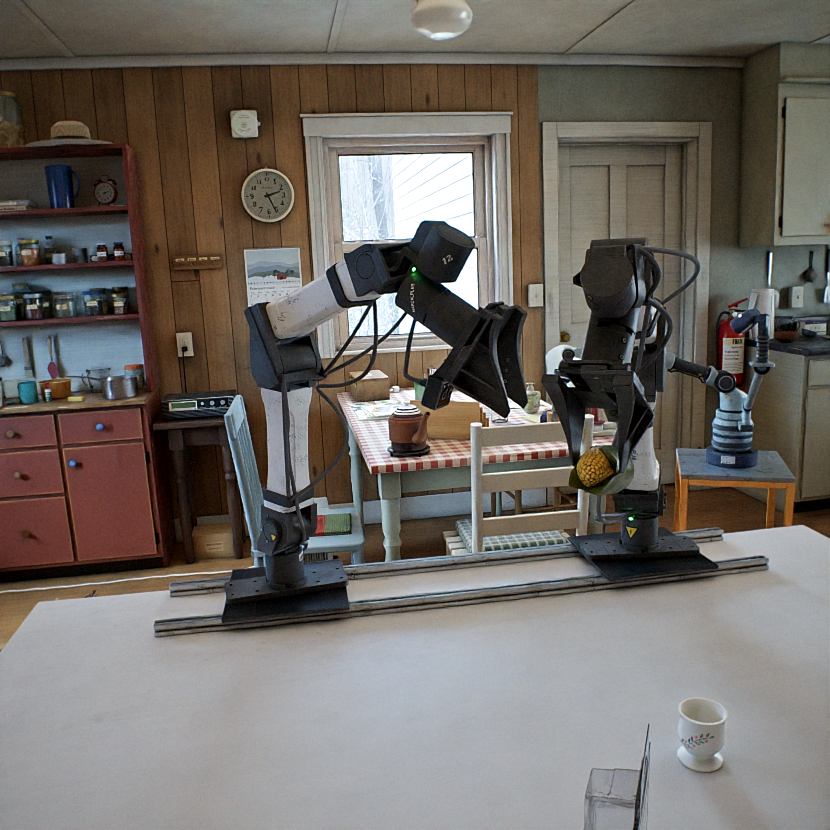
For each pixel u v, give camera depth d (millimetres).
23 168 3468
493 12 3107
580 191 4101
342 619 1167
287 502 1141
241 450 2623
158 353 3742
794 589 1189
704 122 3991
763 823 699
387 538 2573
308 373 1127
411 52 3661
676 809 726
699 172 4038
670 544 1311
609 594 1210
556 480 2232
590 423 2184
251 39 3322
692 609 1143
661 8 3117
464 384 899
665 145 4123
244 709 934
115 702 958
